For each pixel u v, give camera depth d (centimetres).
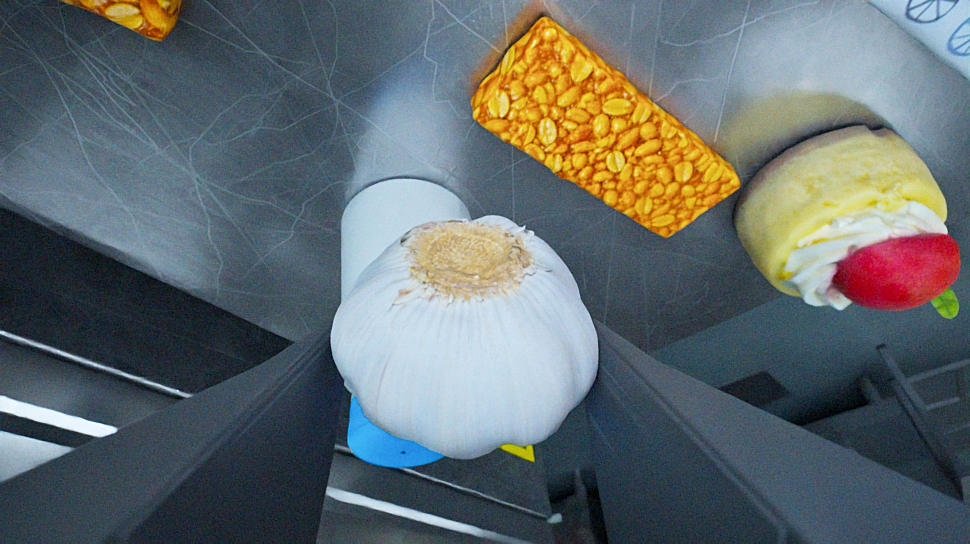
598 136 20.8
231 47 18.5
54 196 22.7
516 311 8.7
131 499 5.2
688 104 21.7
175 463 5.8
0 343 26.2
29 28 17.6
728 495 5.7
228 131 21.0
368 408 9.2
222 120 20.6
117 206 23.4
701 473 6.3
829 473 5.7
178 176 22.4
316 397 9.6
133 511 5.0
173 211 23.8
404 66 19.5
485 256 9.8
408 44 18.9
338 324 9.4
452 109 21.0
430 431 8.9
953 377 239.6
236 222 24.6
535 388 8.6
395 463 19.2
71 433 27.4
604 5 18.4
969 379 242.4
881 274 21.0
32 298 27.9
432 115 21.2
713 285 31.1
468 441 9.0
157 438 6.4
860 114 22.7
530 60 18.2
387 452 18.4
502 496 51.6
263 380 8.1
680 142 21.3
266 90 19.8
